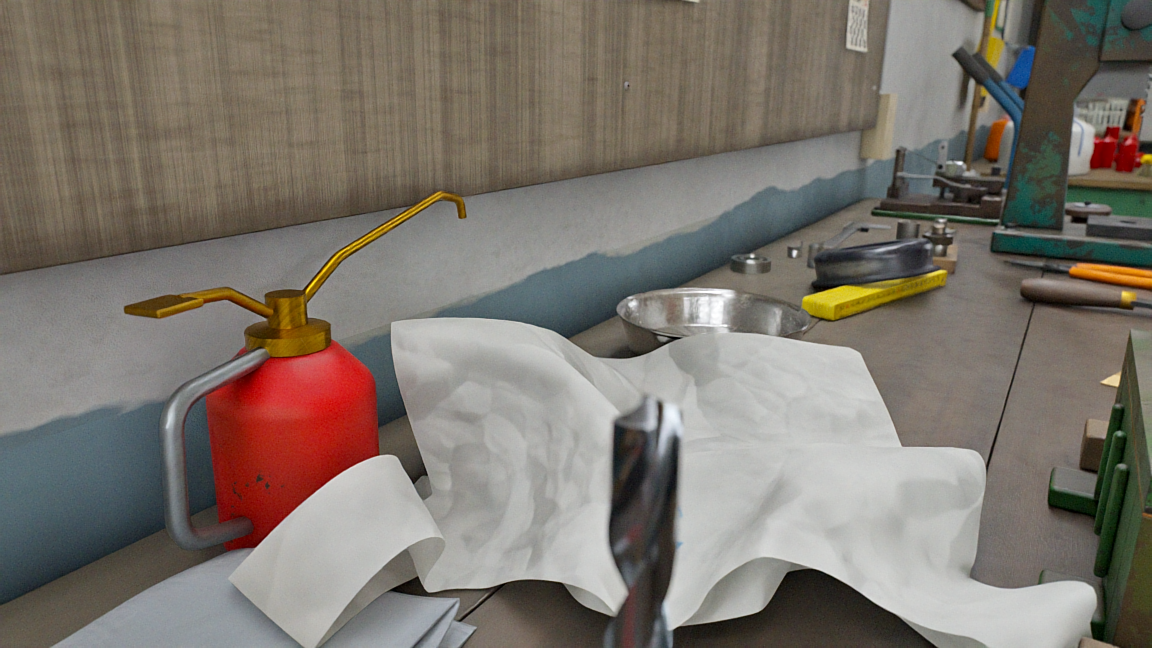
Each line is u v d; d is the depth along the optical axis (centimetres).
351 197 45.2
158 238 36.0
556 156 62.1
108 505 39.4
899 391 60.1
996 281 94.7
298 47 40.6
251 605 31.8
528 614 34.4
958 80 257.2
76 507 38.0
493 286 63.3
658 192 85.6
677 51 76.9
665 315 71.1
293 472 36.0
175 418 32.0
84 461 38.0
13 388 34.9
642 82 72.0
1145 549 28.5
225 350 43.6
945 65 231.0
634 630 15.2
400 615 32.6
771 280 93.9
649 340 60.8
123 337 38.7
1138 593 28.9
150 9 34.1
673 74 76.9
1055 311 82.2
